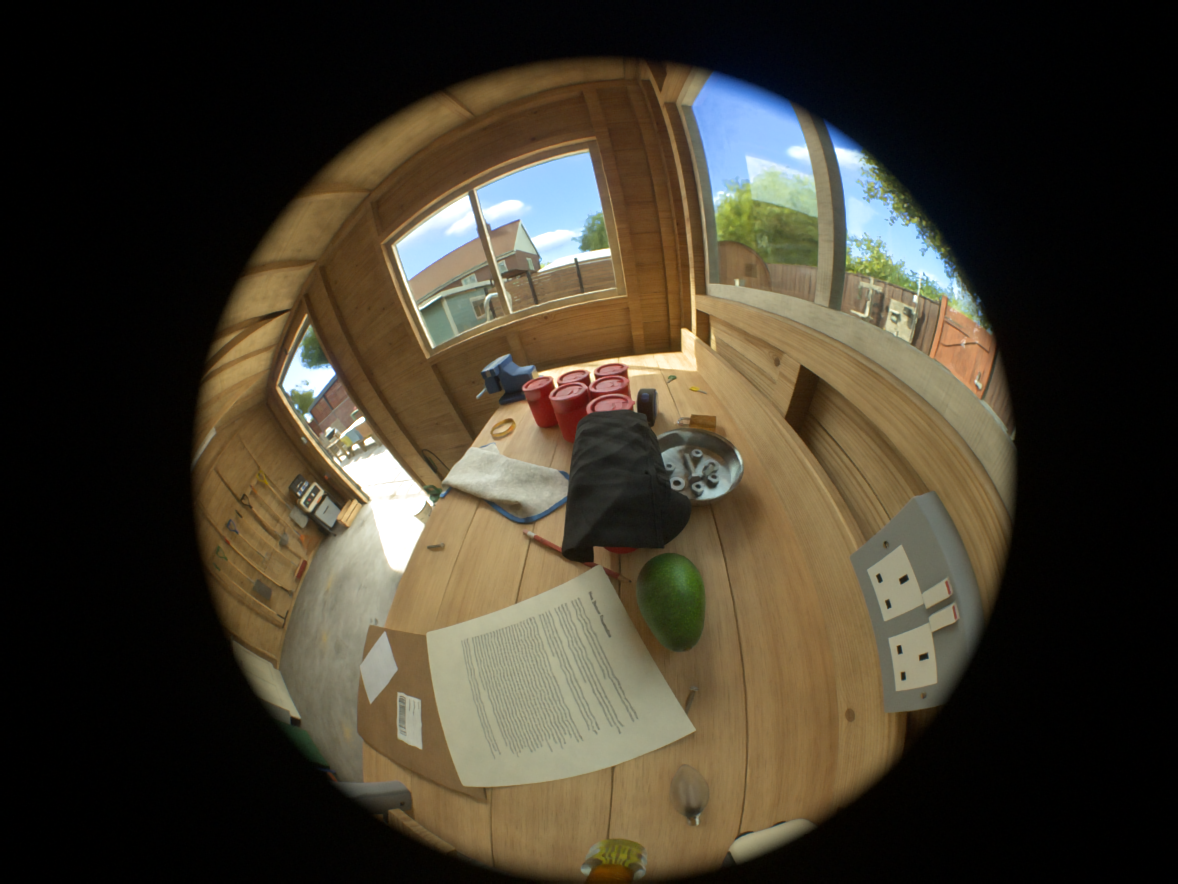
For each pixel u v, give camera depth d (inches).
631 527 7.49
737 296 14.10
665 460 14.21
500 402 26.49
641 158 12.32
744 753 3.39
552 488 14.76
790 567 8.28
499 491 14.73
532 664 7.56
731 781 2.58
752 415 13.29
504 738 4.99
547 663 7.56
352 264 16.19
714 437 13.53
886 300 48.85
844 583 5.30
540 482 15.16
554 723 5.62
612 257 24.11
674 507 9.12
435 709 5.44
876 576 3.34
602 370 17.78
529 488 15.06
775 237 257.33
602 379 16.20
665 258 22.79
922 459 2.59
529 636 8.50
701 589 7.00
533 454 17.95
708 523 11.09
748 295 12.49
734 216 275.61
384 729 3.65
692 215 13.84
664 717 5.34
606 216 19.53
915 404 2.62
